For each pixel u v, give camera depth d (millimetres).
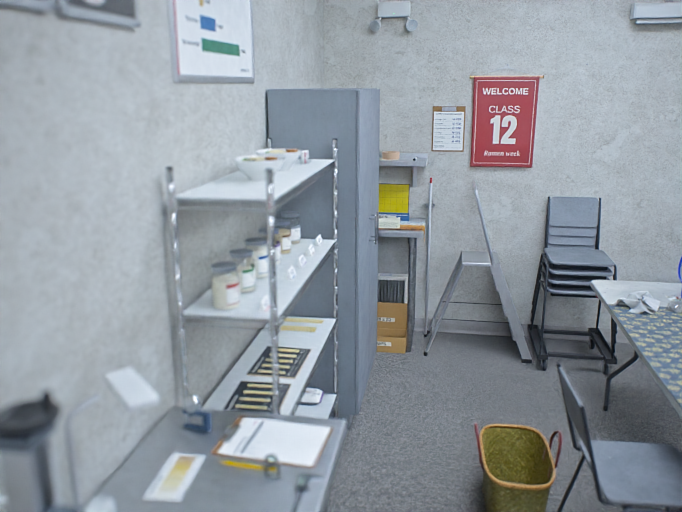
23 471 1068
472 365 4339
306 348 2923
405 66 4482
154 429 2008
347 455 3288
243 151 2853
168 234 2113
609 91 4308
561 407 3772
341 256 3284
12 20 1324
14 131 1344
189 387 2343
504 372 4232
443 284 4841
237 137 2764
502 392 3957
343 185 3188
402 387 4026
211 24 2403
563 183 4509
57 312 1520
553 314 4762
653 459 2457
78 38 1561
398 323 4721
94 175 1656
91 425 1690
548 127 4430
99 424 1729
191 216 2298
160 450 1893
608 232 4545
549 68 4332
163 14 2012
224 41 2547
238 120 2768
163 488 1710
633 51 4222
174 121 2124
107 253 1735
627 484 2304
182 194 2105
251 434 1970
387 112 4583
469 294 4828
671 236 4482
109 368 1770
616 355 4494
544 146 4467
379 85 4544
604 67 4275
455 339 4783
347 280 3312
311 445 1909
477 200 4189
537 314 4782
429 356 4485
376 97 3747
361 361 3538
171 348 2173
